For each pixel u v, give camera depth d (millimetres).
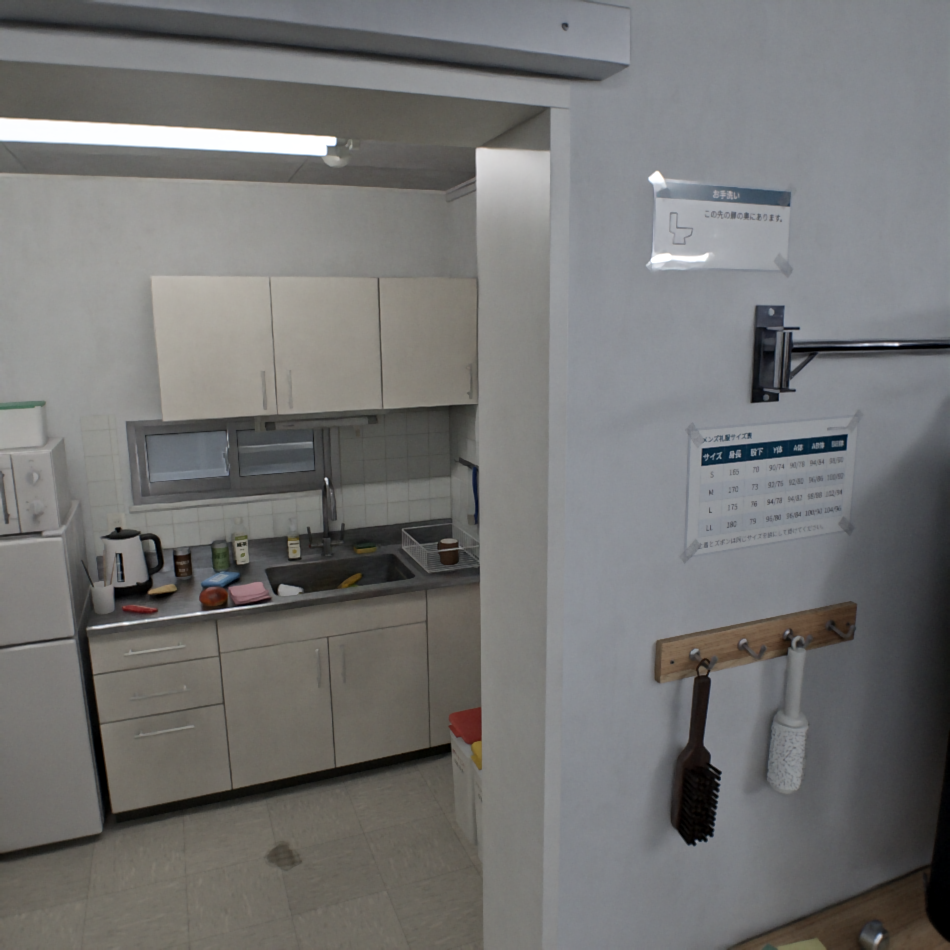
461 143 1041
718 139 957
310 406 2942
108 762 2714
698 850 1177
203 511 3211
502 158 992
